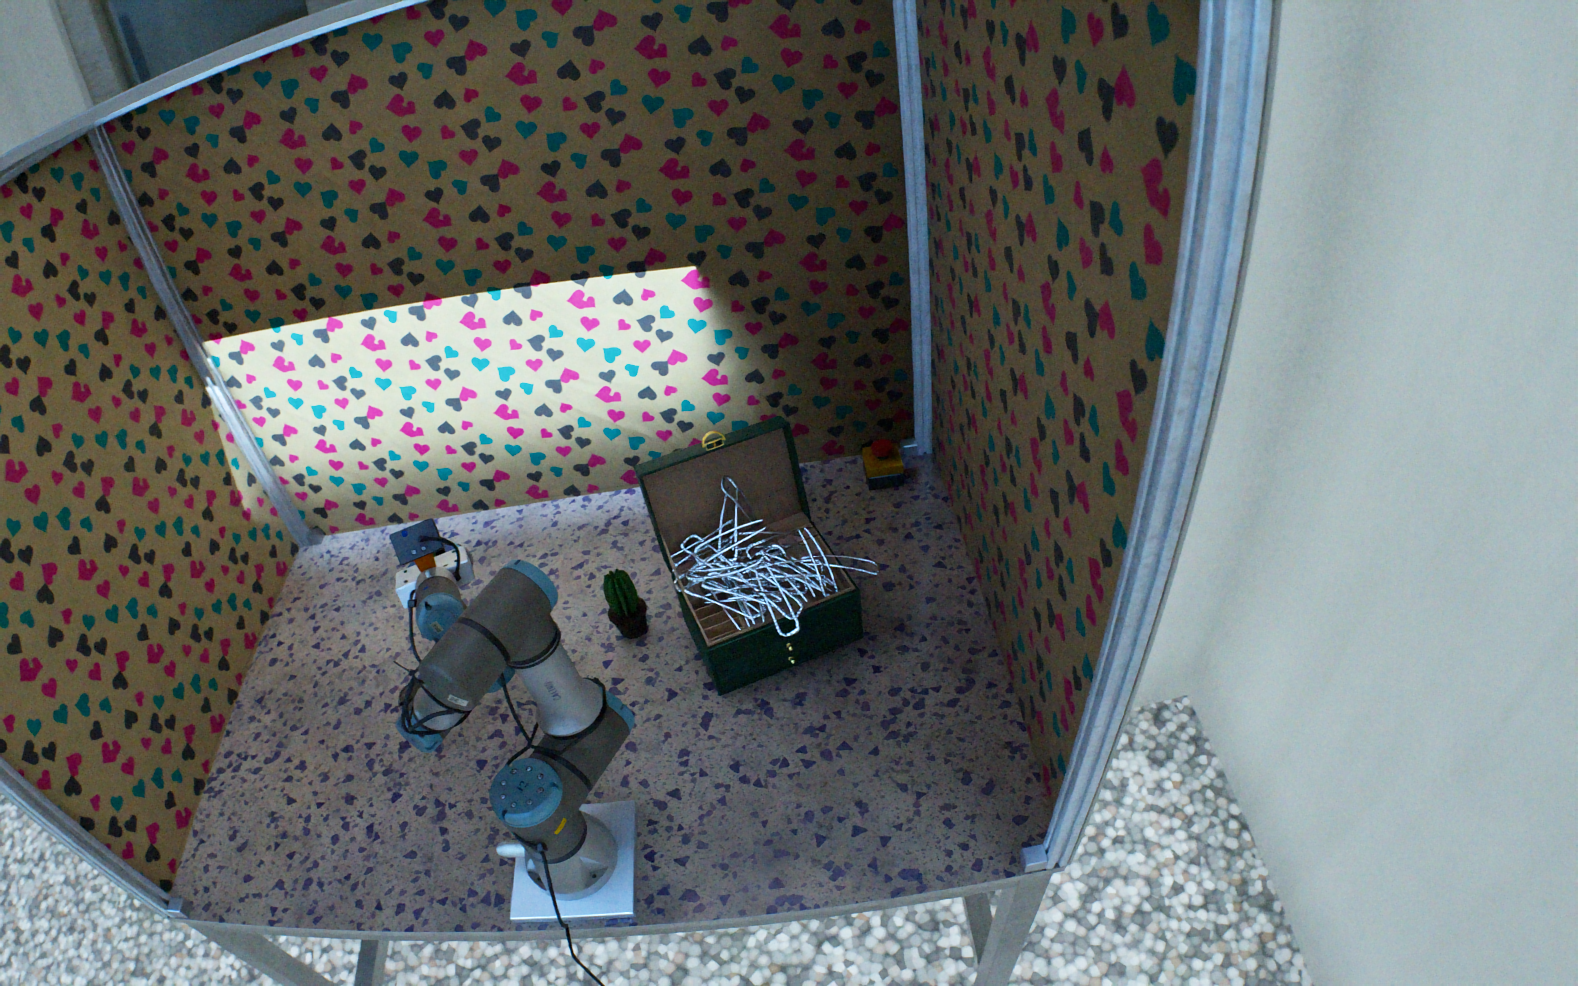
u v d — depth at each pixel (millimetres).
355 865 1116
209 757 1275
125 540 1152
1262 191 1136
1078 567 855
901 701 1236
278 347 1416
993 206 949
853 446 1672
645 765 1209
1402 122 937
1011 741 1154
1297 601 1485
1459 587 1001
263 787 1236
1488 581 934
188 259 1274
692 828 1121
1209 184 415
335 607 1552
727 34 1138
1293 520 1470
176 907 1035
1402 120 936
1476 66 756
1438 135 871
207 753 1272
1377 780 1232
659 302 1434
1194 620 1837
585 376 1522
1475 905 939
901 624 1348
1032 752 1134
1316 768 1442
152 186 1172
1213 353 489
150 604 1194
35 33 1012
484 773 1227
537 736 1270
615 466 1665
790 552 1345
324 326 1400
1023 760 1127
